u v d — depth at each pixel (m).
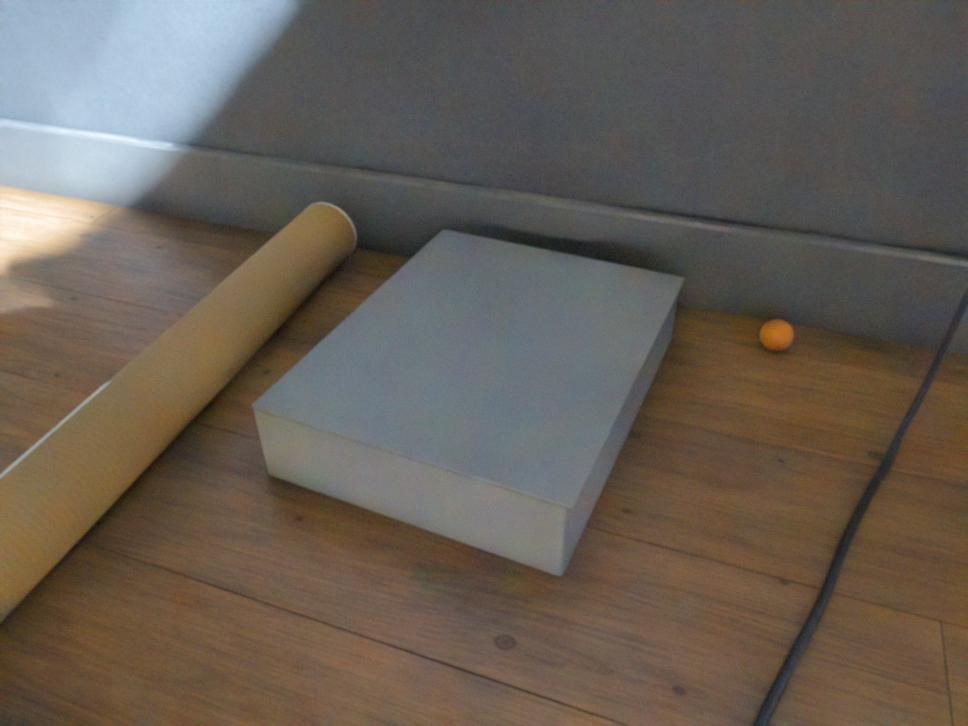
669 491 0.628
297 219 0.880
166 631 0.529
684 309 0.848
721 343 0.795
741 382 0.743
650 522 0.602
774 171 0.753
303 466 0.620
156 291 0.893
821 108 0.707
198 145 0.986
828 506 0.613
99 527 0.605
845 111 0.701
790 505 0.615
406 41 0.811
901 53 0.661
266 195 0.977
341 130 0.899
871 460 0.654
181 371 0.664
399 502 0.593
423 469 0.559
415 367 0.642
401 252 0.952
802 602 0.541
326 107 0.889
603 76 0.760
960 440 0.673
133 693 0.492
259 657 0.512
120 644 0.521
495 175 0.862
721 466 0.651
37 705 0.487
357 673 0.502
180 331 0.694
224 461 0.663
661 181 0.798
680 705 0.481
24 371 0.771
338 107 0.884
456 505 0.565
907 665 0.501
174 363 0.664
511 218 0.871
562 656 0.510
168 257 0.958
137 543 0.591
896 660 0.504
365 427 0.582
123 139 1.012
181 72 0.933
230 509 0.618
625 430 0.665
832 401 0.718
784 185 0.757
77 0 0.928
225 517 0.612
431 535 0.594
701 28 0.705
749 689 0.489
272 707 0.484
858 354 0.777
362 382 0.627
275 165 0.946
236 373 0.764
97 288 0.900
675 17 0.708
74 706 0.486
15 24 0.981
